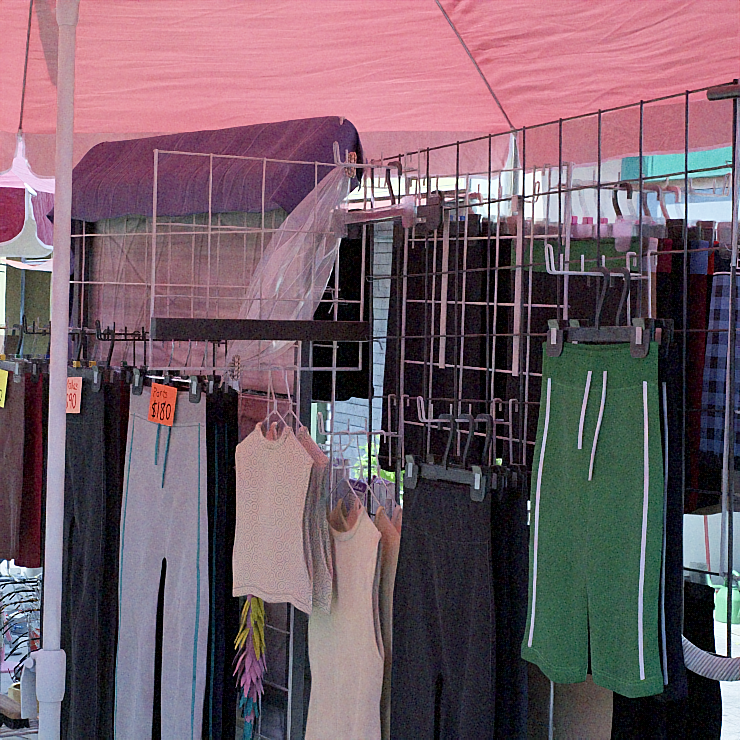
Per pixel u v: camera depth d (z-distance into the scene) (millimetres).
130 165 3787
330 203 3178
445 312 2904
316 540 3008
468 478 2620
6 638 5479
